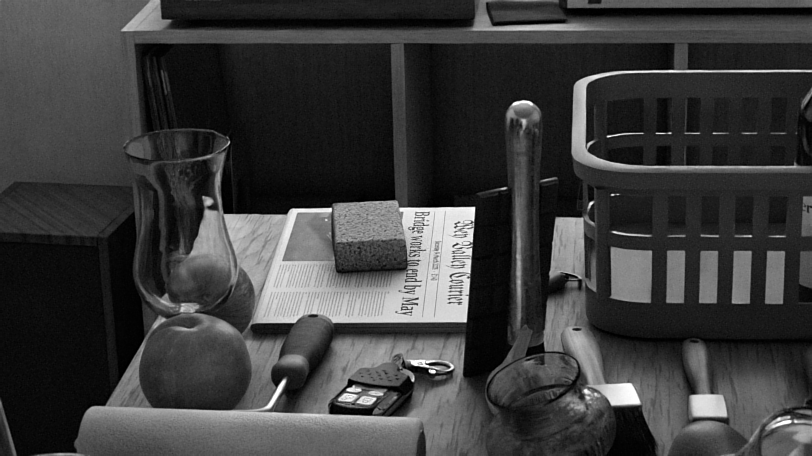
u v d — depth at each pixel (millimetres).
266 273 1747
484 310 1495
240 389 1443
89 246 2846
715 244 1539
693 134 1798
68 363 2920
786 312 1555
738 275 1693
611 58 2990
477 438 1418
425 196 2949
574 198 3060
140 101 2709
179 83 2774
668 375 1513
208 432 1319
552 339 1586
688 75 1781
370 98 3054
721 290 1553
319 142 3087
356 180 3102
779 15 2643
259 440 1311
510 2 2706
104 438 1326
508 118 1417
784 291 1548
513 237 1448
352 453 1300
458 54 3014
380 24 2659
